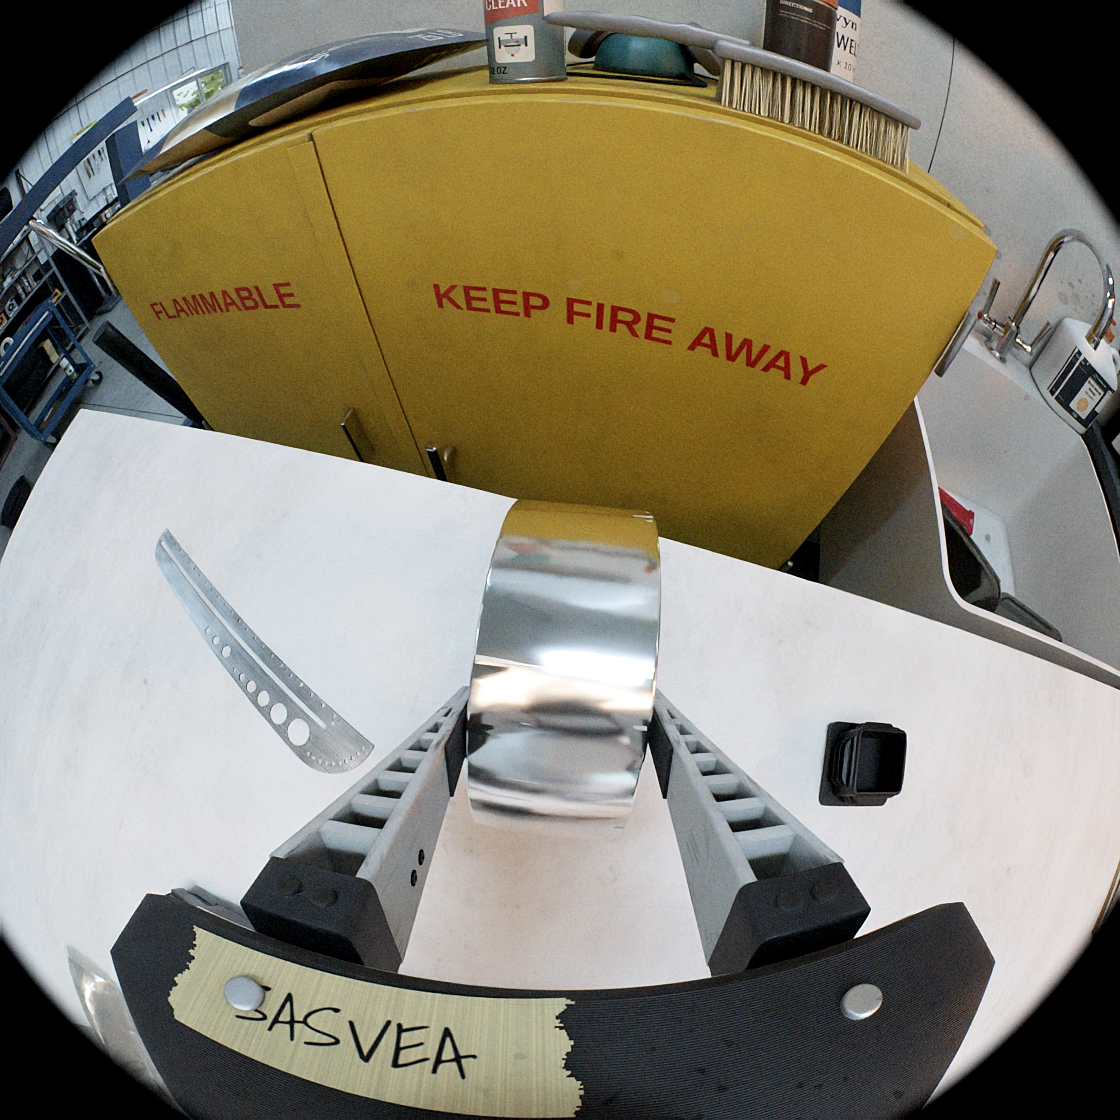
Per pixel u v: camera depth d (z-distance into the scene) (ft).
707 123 0.619
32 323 3.796
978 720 0.722
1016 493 2.030
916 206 0.554
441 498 1.004
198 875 0.639
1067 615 1.441
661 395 1.408
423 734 0.374
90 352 7.384
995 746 0.685
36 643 0.858
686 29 0.479
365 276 1.267
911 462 1.363
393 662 0.853
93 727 0.763
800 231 0.770
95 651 0.856
